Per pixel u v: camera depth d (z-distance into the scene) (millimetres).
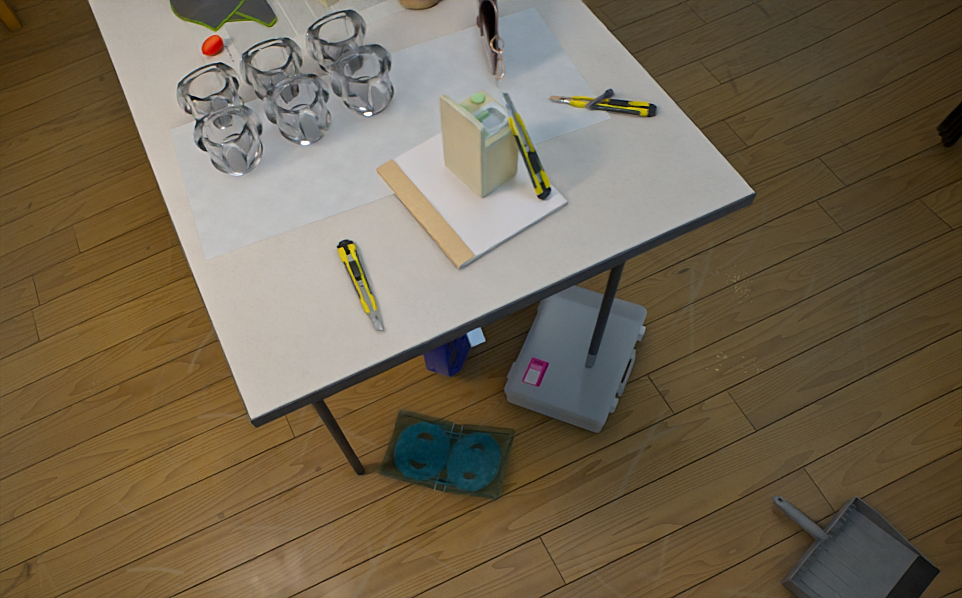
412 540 1535
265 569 1543
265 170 1029
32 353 1837
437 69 1076
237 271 962
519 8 1114
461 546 1519
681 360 1640
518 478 1566
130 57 1164
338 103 1068
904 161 1798
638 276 1741
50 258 1960
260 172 1029
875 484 1479
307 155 1032
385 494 1583
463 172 952
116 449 1698
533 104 1027
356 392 1694
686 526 1487
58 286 1916
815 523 1463
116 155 2093
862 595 1391
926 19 1969
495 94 1043
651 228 921
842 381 1579
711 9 2086
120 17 1210
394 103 1056
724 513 1490
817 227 1746
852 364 1592
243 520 1593
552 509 1531
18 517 1653
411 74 1077
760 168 1835
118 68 1156
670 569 1456
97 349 1820
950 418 1519
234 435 1681
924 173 1777
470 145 886
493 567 1494
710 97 1949
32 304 1902
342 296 928
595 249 917
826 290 1674
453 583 1489
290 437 1664
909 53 1933
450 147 935
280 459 1644
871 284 1668
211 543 1579
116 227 1978
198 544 1582
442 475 1587
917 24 1967
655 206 934
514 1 1122
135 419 1726
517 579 1479
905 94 1881
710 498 1506
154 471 1665
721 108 1929
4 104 2240
